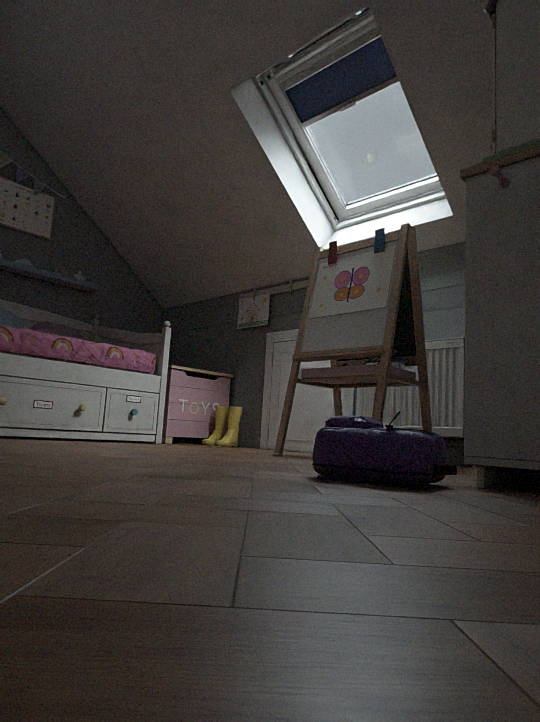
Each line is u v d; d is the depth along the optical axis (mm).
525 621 271
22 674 183
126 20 2509
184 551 383
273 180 2777
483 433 1166
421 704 178
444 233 2511
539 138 1191
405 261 2297
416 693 186
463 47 1917
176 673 190
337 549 421
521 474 1334
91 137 3213
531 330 1125
